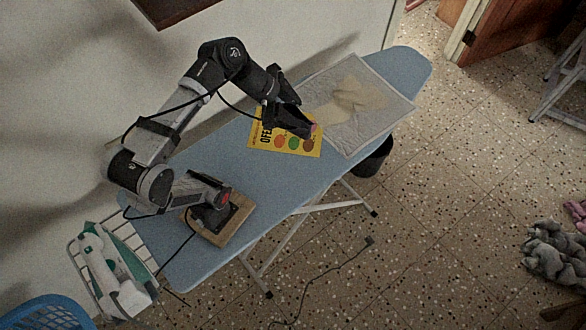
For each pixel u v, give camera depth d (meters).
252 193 1.028
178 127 0.606
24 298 1.199
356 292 1.759
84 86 0.806
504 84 2.385
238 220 0.972
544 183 2.054
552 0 2.231
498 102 2.315
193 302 1.722
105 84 0.837
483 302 1.750
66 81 0.771
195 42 0.920
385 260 1.834
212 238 0.948
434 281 1.791
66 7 0.672
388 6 1.395
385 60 1.272
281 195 1.027
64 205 1.021
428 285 1.782
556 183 2.056
